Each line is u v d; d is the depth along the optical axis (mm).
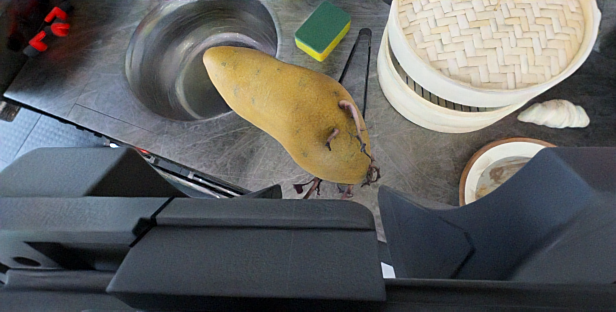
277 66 139
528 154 401
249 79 139
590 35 307
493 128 425
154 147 468
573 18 320
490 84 309
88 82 515
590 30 309
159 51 601
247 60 143
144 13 545
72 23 556
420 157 424
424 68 316
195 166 452
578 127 415
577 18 321
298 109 131
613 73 431
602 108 419
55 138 1502
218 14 621
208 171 448
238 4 584
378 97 456
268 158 445
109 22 548
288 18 513
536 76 307
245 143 455
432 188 410
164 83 612
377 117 447
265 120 143
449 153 421
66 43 544
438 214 77
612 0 464
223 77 144
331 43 465
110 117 491
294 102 132
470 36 314
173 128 474
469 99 319
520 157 403
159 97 585
